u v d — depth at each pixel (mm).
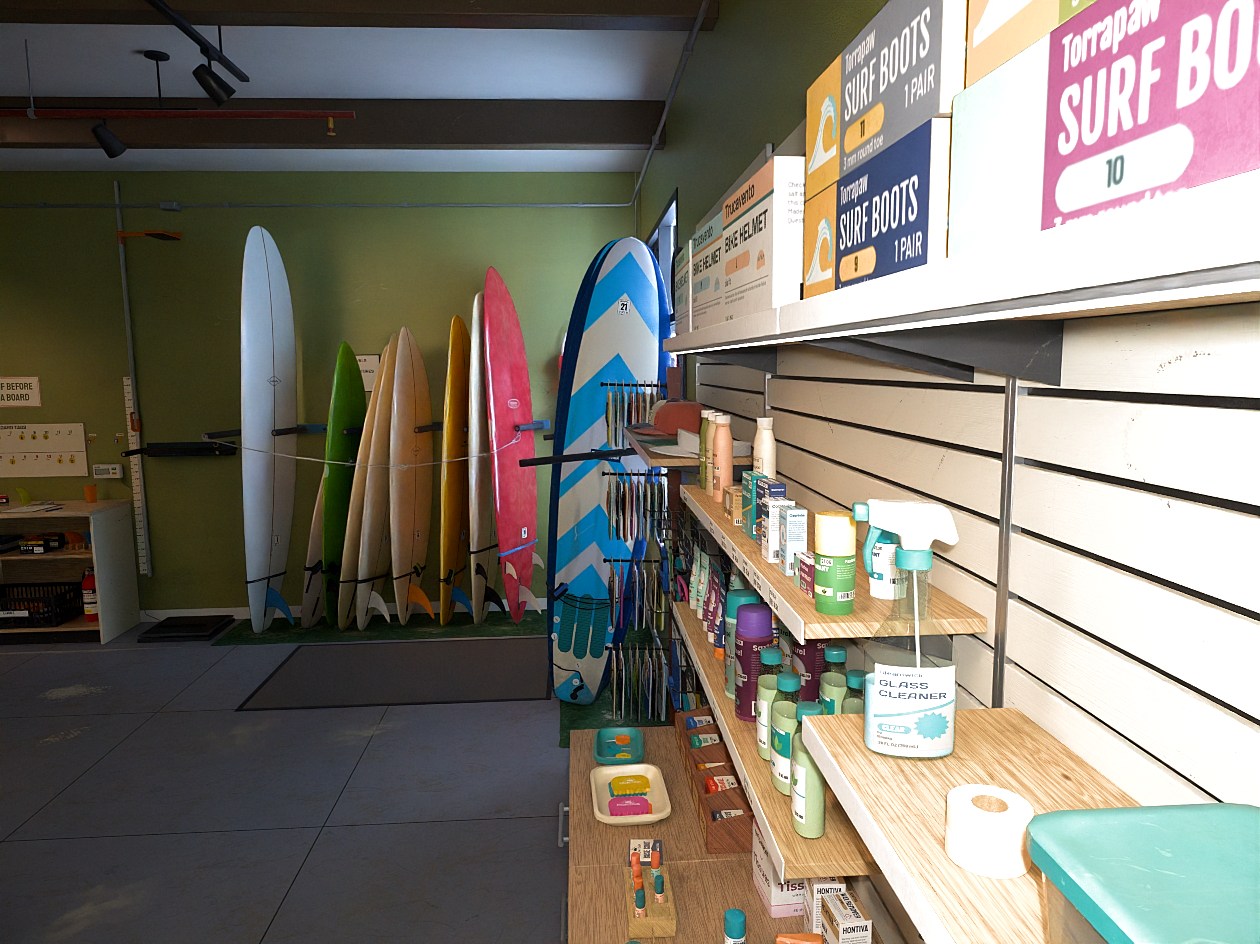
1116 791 745
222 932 2705
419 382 5756
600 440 4307
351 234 5833
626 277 4172
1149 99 372
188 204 5667
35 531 5917
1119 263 337
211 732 4197
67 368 5824
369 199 5812
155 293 5799
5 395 5812
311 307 5877
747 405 2341
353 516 5521
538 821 3340
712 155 2938
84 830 3318
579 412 4314
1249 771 608
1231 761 624
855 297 652
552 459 4123
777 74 2006
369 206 5745
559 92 4168
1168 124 361
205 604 6087
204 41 2854
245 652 5381
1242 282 293
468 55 3657
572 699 4446
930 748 801
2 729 4267
